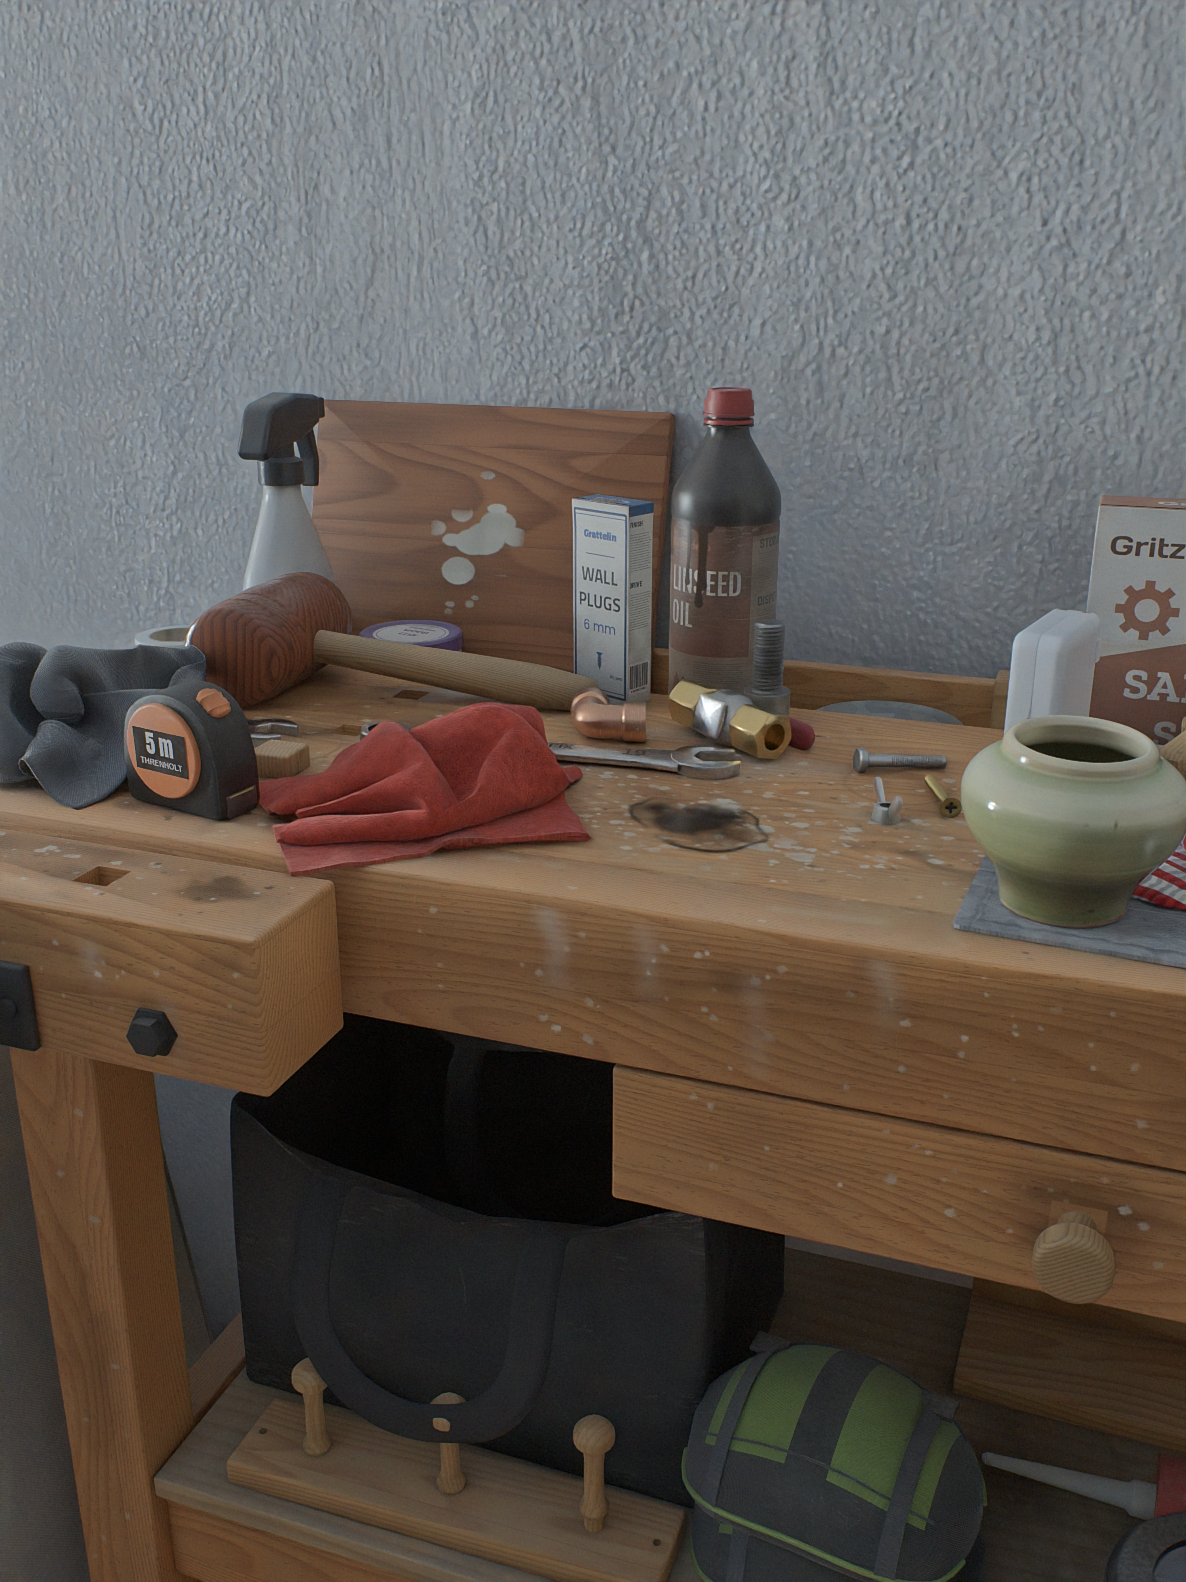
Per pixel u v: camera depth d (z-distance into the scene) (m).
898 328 1.042
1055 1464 0.969
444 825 0.748
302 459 1.119
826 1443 0.832
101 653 0.893
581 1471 0.954
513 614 1.158
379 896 0.737
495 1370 0.943
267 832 0.779
